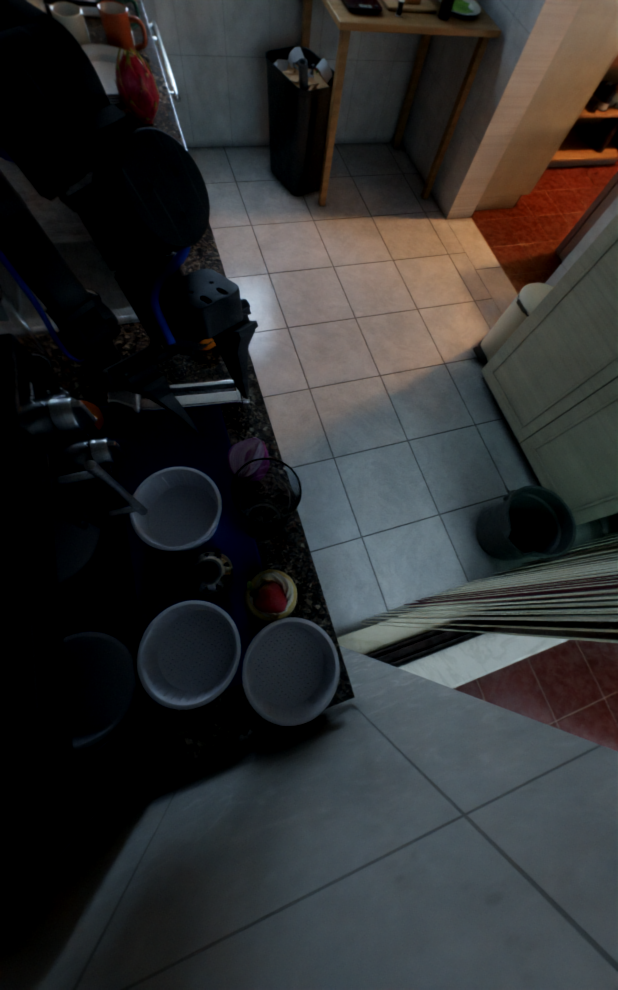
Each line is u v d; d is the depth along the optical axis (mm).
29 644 258
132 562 530
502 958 147
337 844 245
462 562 1564
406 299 2063
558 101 1957
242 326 369
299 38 1971
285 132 1993
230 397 587
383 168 2460
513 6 1650
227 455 557
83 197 253
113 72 895
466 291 2152
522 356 1584
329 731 454
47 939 244
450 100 2102
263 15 1858
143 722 415
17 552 277
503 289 2201
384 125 2470
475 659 1403
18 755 236
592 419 1358
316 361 1829
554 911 158
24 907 289
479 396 1891
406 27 1597
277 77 1832
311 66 1939
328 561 1488
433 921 171
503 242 2358
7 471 297
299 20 1911
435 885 190
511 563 1592
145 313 305
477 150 2012
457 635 1423
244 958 183
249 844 276
